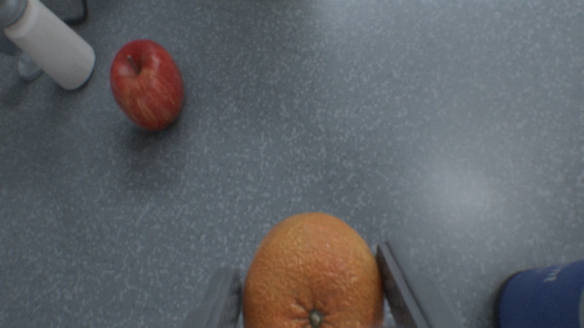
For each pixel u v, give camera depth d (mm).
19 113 423
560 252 275
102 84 412
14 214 383
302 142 342
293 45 377
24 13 334
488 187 298
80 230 361
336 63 360
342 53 362
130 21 432
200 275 324
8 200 389
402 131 327
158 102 328
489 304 274
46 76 432
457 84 330
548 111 307
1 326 347
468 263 285
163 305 322
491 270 280
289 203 327
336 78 355
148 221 349
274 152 345
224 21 404
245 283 126
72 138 397
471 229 291
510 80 321
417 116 328
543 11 334
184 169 359
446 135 318
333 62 361
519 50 328
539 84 315
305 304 114
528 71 320
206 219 338
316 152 337
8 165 404
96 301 336
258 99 366
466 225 293
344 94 349
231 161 351
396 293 109
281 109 357
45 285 351
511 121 310
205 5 416
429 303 95
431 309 93
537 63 321
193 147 364
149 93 319
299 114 352
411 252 295
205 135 365
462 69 333
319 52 368
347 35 368
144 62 325
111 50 424
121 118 392
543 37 327
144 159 371
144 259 339
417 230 299
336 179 325
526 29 332
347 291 113
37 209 379
